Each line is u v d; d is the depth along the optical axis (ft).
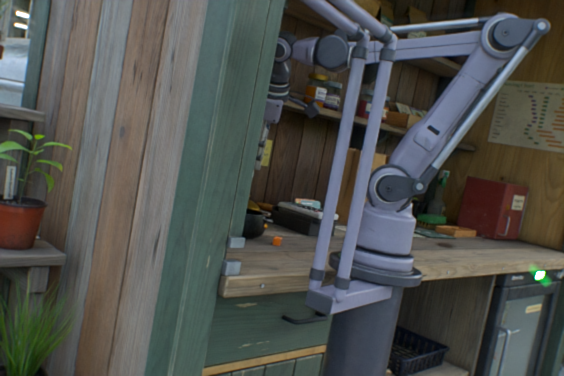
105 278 3.560
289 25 6.236
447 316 6.364
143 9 3.452
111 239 3.540
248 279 3.210
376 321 3.378
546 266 6.355
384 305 3.376
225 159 2.992
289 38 3.560
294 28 6.295
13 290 4.475
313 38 3.523
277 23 3.065
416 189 3.251
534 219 7.693
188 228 2.983
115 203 3.534
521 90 7.915
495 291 6.116
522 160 7.849
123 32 3.593
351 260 2.826
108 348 3.487
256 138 3.121
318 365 4.231
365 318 3.376
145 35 3.420
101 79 3.744
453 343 6.297
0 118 4.041
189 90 3.093
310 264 3.808
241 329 3.604
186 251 2.983
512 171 7.933
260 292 3.297
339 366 3.440
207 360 3.455
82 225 3.797
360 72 2.821
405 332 6.559
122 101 3.551
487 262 5.335
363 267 3.318
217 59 2.906
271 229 4.895
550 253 6.983
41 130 4.309
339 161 2.857
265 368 3.842
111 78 3.658
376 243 3.348
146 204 3.305
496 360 7.662
